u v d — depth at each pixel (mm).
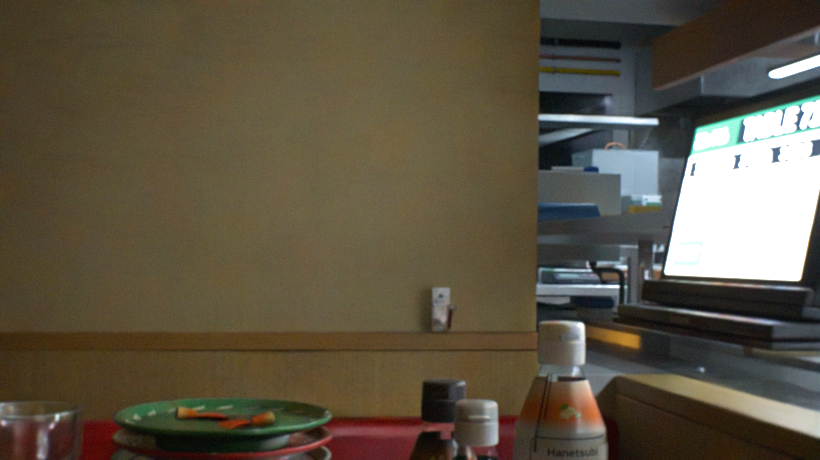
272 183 1238
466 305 1277
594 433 708
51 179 1193
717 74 6034
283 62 1244
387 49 1267
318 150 1249
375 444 1180
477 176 1284
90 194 1200
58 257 1192
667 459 1149
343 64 1257
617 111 6978
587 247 2944
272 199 1238
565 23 6928
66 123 1197
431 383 752
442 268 1273
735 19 1243
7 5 1189
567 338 714
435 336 1245
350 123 1257
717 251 834
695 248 875
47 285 1189
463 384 757
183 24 1224
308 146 1247
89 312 1197
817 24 1069
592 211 2269
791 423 933
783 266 731
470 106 1284
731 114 872
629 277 3010
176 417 723
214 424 703
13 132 1187
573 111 9747
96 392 1179
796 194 738
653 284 923
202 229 1222
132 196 1209
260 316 1232
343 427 1179
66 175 1196
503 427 1212
